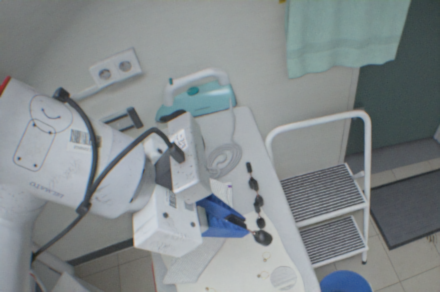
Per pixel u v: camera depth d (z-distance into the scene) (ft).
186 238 0.890
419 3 3.352
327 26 1.645
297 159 4.895
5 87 0.402
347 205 3.995
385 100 5.111
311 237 4.621
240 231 1.256
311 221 3.902
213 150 2.626
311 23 1.623
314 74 3.456
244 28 2.614
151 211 0.821
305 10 1.514
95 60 2.244
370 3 1.534
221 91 2.801
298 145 4.593
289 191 4.105
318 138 4.594
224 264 2.156
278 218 2.328
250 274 2.124
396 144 6.496
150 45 2.389
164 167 0.820
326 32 1.686
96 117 2.817
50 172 0.542
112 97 2.704
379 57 1.976
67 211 3.851
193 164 0.765
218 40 2.640
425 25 3.742
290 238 2.253
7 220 0.583
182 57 2.660
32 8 1.454
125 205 0.749
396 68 4.460
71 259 4.906
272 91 3.502
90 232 4.512
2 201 0.527
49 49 1.879
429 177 6.067
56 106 0.531
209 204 1.158
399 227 5.526
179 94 2.778
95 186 0.596
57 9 1.605
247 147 2.659
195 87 2.787
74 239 4.478
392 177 6.068
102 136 0.643
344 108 4.165
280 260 2.169
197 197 0.801
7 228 0.582
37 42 1.748
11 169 0.467
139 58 2.460
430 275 5.116
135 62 2.364
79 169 0.597
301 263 2.165
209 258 2.159
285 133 4.262
